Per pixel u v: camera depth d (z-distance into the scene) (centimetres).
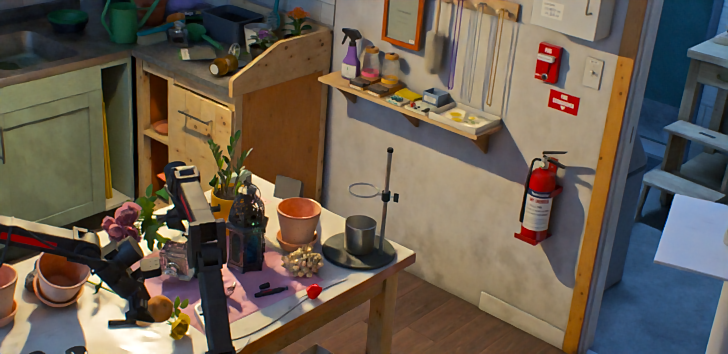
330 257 303.9
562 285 416.1
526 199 401.8
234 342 262.6
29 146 439.2
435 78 430.0
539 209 399.0
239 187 312.3
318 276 295.6
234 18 488.8
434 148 441.3
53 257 270.4
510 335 431.6
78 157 461.5
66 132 451.7
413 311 443.0
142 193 493.8
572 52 382.4
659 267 495.7
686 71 614.2
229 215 289.3
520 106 405.0
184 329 260.4
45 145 445.4
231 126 431.1
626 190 447.6
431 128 439.3
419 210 457.6
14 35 472.4
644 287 477.0
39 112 436.3
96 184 473.9
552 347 425.7
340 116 474.5
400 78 443.1
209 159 447.3
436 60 418.6
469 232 441.5
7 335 258.6
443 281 460.1
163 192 495.5
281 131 457.3
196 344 260.6
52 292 264.3
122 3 474.4
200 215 238.0
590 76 379.5
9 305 261.3
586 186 395.0
